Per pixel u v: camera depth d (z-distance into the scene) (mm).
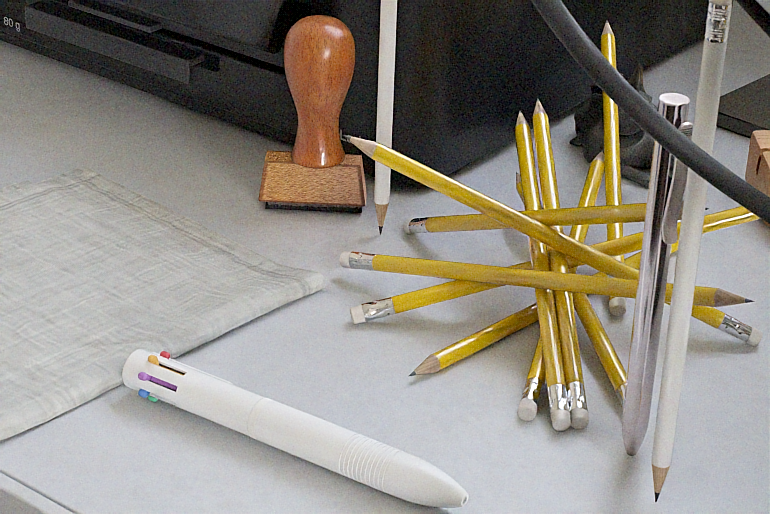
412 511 599
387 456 601
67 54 934
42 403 640
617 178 772
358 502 603
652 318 603
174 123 889
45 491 602
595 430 648
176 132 879
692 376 685
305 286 727
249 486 609
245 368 679
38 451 624
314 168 783
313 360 686
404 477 595
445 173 828
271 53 840
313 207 802
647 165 854
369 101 810
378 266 732
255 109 859
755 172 821
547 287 685
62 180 819
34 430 636
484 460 628
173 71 869
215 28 816
